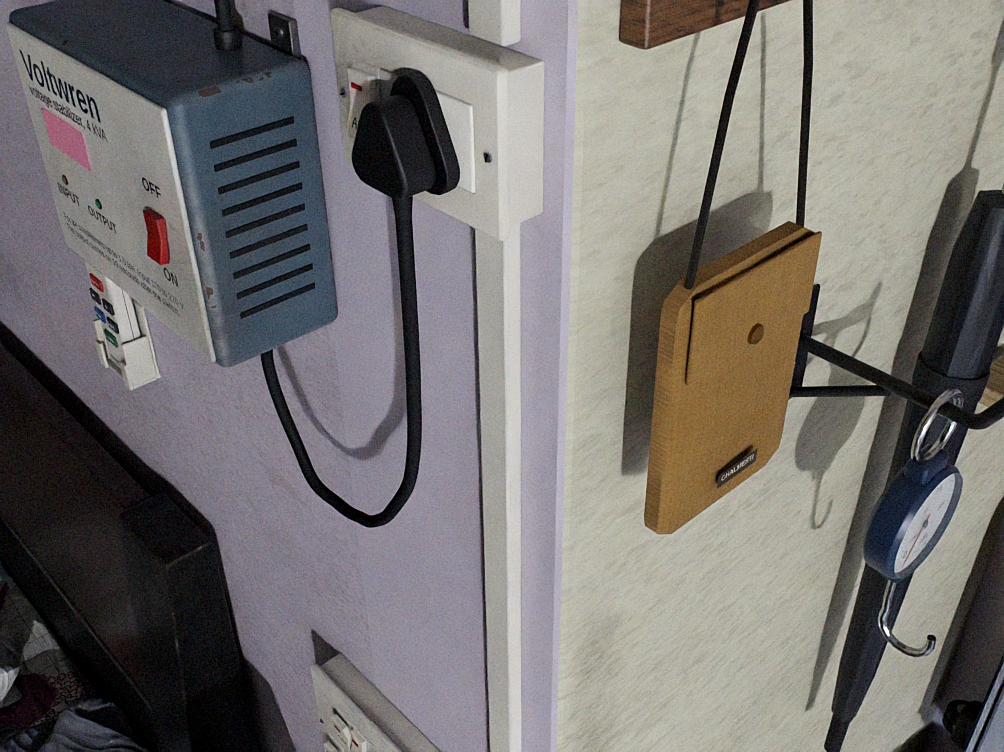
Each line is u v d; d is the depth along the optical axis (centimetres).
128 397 120.1
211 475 109.1
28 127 108.4
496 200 50.4
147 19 69.0
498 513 66.2
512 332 58.2
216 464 106.5
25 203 119.9
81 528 132.8
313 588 99.9
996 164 85.4
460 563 75.4
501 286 56.5
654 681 82.5
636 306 59.0
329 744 102.6
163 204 63.1
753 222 63.7
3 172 121.5
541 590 68.5
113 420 128.6
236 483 104.3
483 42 51.1
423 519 77.0
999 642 144.2
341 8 54.5
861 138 68.4
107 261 74.9
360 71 53.9
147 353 106.2
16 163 116.4
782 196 64.7
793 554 91.3
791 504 86.3
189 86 59.0
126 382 106.5
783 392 62.9
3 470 154.0
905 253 80.6
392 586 86.0
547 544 65.7
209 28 67.4
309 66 64.2
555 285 55.0
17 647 170.4
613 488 65.7
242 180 62.4
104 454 125.1
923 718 154.3
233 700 125.2
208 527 117.1
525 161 50.8
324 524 91.5
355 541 88.0
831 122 65.0
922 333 90.0
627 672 78.5
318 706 102.3
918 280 84.6
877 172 71.9
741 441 61.1
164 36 66.1
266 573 108.5
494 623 72.6
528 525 66.5
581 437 60.8
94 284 103.1
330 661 100.3
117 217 69.8
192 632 115.9
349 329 73.9
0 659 165.1
